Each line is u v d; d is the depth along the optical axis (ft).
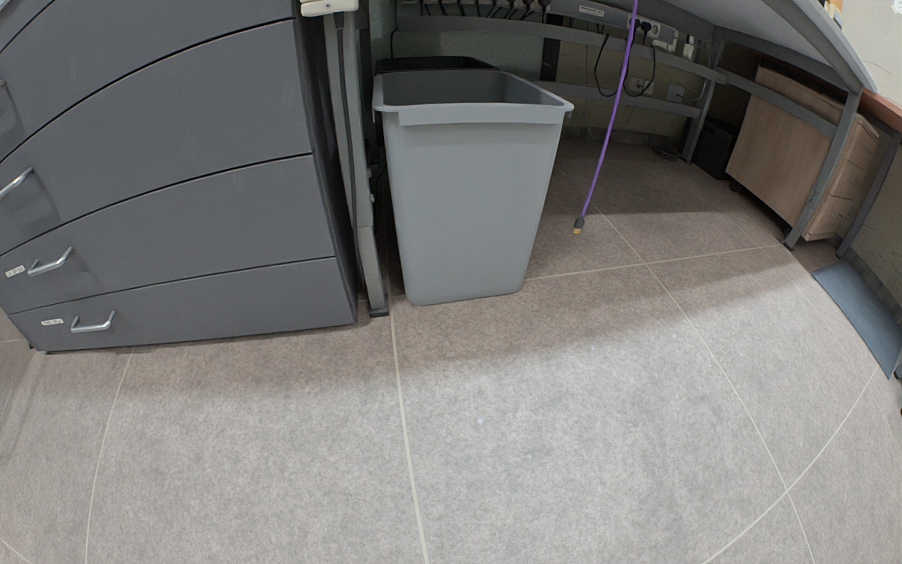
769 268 2.418
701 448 1.293
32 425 0.912
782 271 2.399
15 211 0.666
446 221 1.600
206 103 0.864
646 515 1.096
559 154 3.900
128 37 0.568
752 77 3.636
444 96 2.004
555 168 3.561
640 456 1.313
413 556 1.027
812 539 0.700
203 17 0.656
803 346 1.698
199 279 1.356
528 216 1.675
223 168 1.050
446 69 1.960
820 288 2.221
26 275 0.901
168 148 0.914
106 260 1.104
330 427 1.428
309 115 1.076
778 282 2.266
